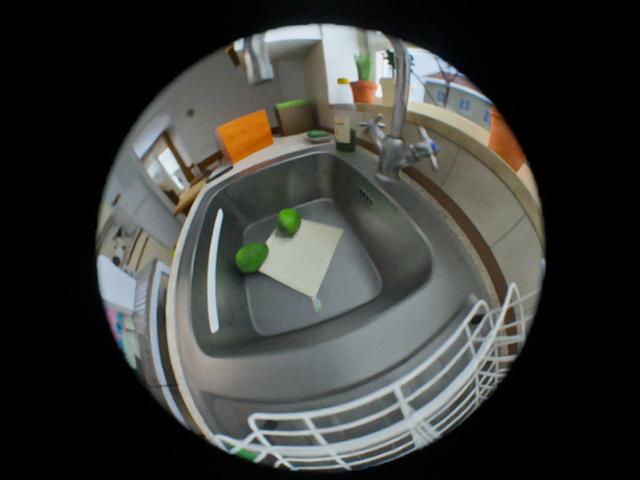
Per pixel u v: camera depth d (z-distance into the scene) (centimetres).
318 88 30.5
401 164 15.8
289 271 31.9
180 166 217.4
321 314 26.6
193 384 5.5
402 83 5.5
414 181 21.6
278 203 40.2
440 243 13.7
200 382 6.1
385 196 19.6
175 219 139.7
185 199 70.6
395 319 10.3
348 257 32.9
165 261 102.1
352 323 12.8
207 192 28.7
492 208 7.7
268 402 6.5
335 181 36.2
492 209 7.8
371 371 8.0
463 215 14.0
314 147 33.1
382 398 6.3
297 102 35.8
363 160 26.1
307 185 38.7
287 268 32.3
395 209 18.4
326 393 7.2
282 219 31.9
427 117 10.3
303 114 42.4
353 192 29.3
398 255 21.2
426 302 10.4
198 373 6.9
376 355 8.8
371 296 27.4
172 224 123.8
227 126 25.3
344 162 27.2
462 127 10.4
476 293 9.0
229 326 18.5
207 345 10.7
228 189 29.2
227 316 19.5
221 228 28.5
